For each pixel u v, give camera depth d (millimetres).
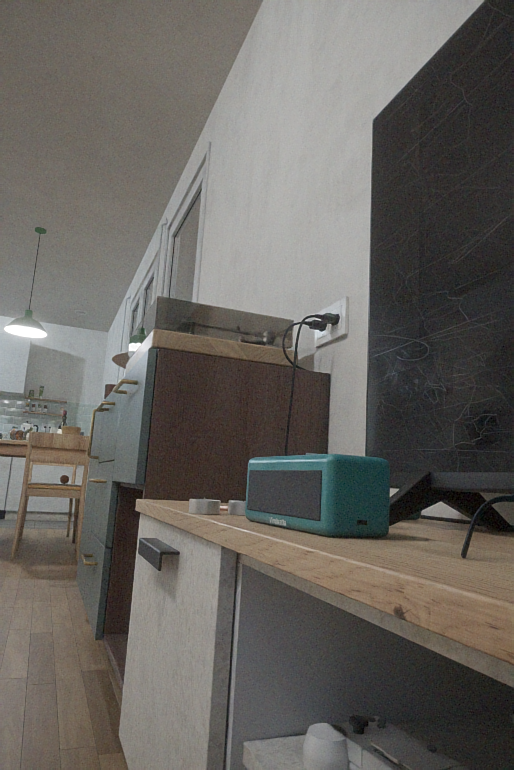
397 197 762
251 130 2098
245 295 1914
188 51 2448
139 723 792
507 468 523
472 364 584
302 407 1207
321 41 1547
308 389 1220
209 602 559
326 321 1225
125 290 5630
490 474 542
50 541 4325
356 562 302
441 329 639
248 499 571
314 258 1410
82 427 6987
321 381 1235
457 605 227
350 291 1210
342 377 1196
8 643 1715
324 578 332
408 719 584
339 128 1366
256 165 1981
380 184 809
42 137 3139
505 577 272
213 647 531
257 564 505
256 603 541
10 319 6865
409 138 752
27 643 1726
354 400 1136
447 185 661
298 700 542
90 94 2761
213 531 550
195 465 1096
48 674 1472
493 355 557
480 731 567
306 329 1402
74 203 3882
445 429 611
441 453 612
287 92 1764
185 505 856
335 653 564
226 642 535
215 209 2487
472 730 569
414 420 665
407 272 717
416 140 735
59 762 1027
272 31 2000
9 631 1844
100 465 1727
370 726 498
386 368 735
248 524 529
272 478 528
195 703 561
